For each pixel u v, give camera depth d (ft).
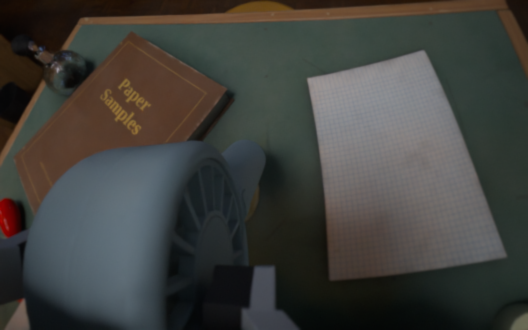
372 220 0.482
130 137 0.994
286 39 1.102
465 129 0.491
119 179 0.179
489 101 0.484
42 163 1.072
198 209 0.203
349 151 0.657
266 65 1.066
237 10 2.952
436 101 0.585
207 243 0.178
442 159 0.472
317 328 0.358
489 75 0.525
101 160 0.221
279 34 1.138
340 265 0.440
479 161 0.412
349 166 0.626
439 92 0.595
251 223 0.667
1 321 0.604
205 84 1.019
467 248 0.295
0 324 0.594
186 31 1.429
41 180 1.002
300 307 0.418
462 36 0.662
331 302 0.393
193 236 0.174
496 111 0.453
